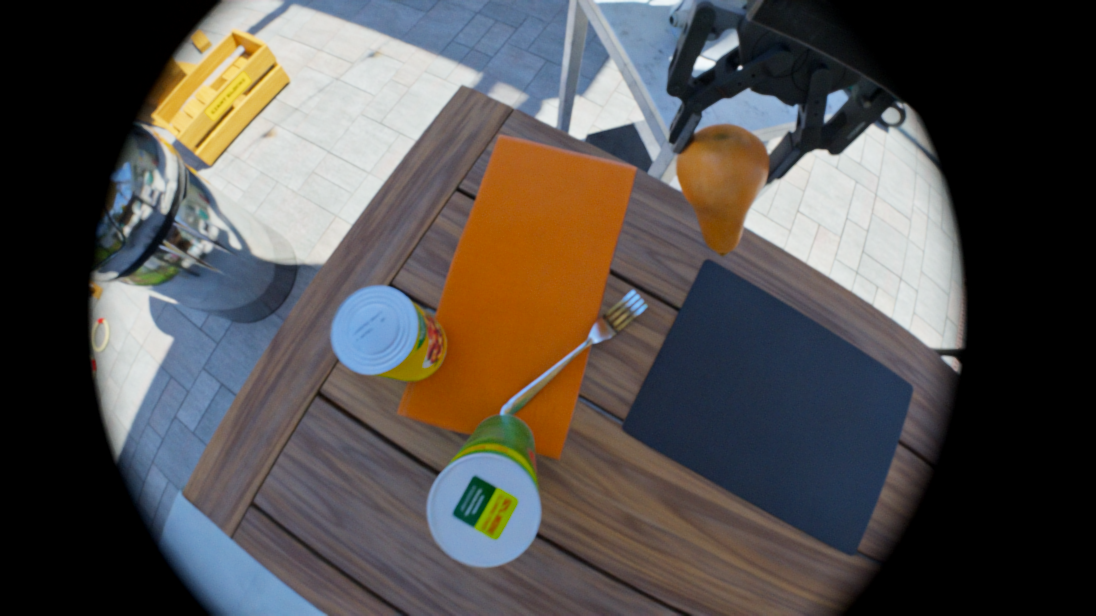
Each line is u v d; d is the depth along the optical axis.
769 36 0.185
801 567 0.364
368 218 0.451
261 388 0.404
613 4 0.570
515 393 0.404
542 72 1.398
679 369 0.412
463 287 0.430
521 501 0.218
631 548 0.372
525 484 0.220
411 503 0.380
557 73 1.397
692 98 0.233
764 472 0.387
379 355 0.312
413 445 0.393
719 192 0.255
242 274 0.971
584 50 1.431
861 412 0.401
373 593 0.365
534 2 1.488
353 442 0.393
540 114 1.352
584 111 1.357
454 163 0.468
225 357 1.145
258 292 1.061
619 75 1.399
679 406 0.403
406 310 0.320
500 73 1.394
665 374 0.410
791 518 0.375
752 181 0.248
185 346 1.151
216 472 0.382
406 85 1.381
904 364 0.415
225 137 1.277
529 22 1.459
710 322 0.424
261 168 1.301
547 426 0.397
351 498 0.380
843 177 1.315
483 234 0.445
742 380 0.409
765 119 0.522
